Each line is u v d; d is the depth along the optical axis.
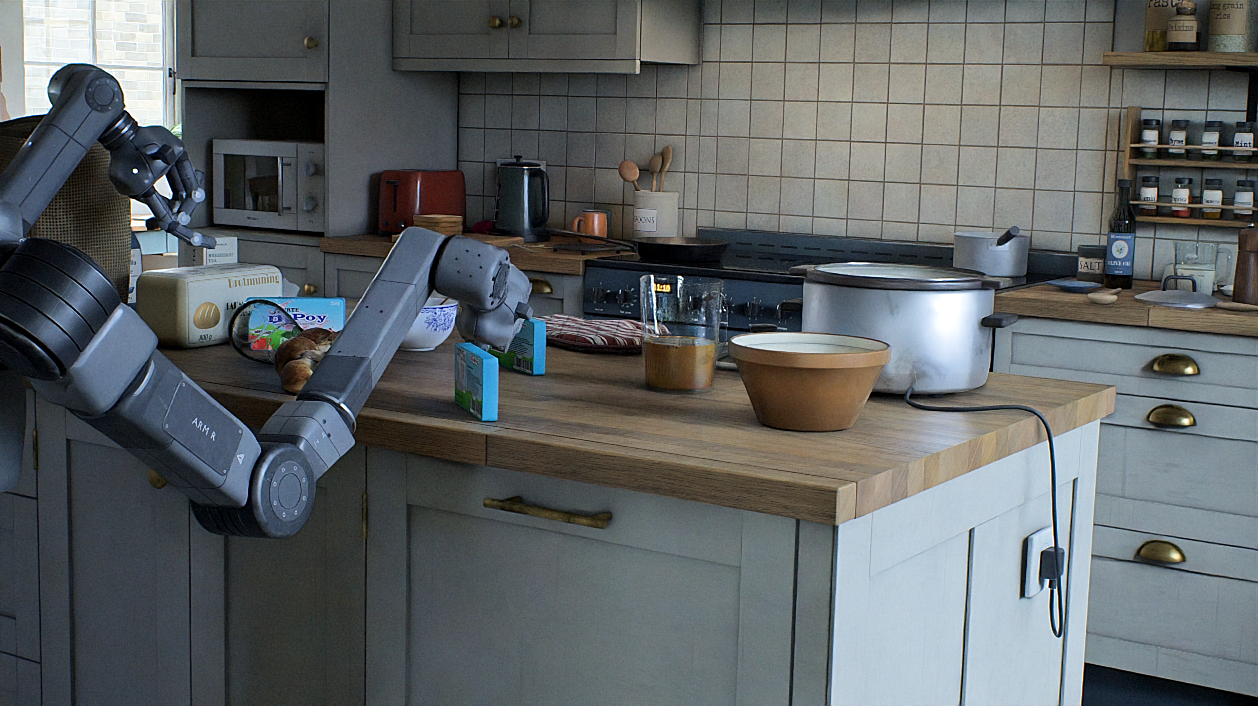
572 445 1.949
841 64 4.580
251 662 2.321
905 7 4.464
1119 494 3.687
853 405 2.069
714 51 4.788
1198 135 4.089
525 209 4.866
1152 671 3.679
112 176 2.458
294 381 2.224
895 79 4.499
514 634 2.065
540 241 4.885
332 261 4.860
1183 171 4.116
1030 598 2.343
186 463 1.756
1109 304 3.631
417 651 2.153
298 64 4.855
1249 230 3.592
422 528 2.128
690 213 4.884
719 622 1.903
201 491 1.817
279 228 5.070
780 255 4.600
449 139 5.286
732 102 4.774
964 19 4.379
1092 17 4.199
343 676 2.217
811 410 2.052
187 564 2.359
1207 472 3.580
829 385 2.035
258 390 2.261
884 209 4.554
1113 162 4.207
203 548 2.338
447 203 4.983
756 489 1.815
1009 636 2.288
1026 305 3.729
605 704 2.000
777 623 1.852
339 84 4.859
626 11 4.568
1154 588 3.666
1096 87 4.211
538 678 2.051
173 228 2.491
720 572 1.895
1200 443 3.581
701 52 4.823
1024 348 3.771
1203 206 4.027
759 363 2.041
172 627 2.389
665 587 1.937
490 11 4.814
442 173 4.959
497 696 2.089
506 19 4.787
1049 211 4.308
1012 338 3.784
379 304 2.079
